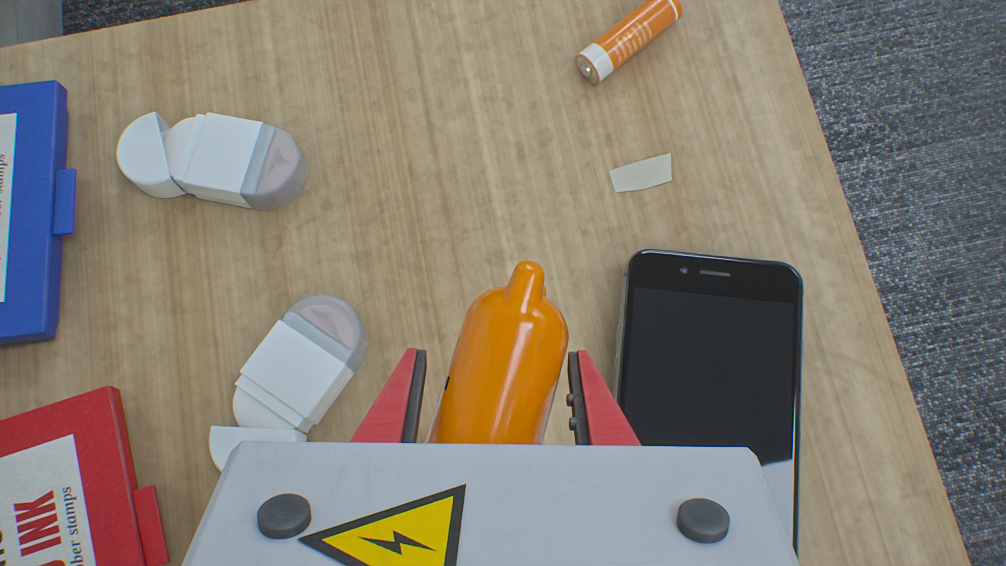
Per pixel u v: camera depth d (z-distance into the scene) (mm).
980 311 1112
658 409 307
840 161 1180
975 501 1042
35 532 303
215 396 332
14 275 332
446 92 369
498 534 99
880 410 324
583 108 365
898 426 322
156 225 354
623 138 360
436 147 361
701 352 313
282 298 343
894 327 1109
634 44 360
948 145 1182
